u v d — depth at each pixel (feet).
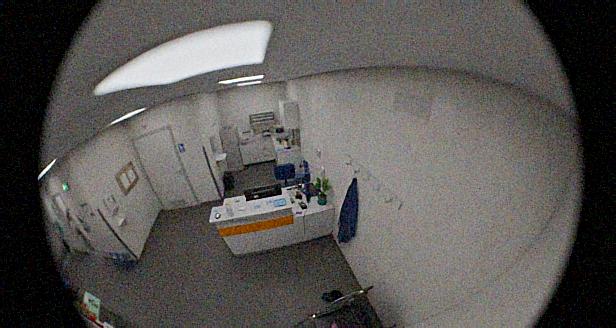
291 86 12.243
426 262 2.639
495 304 0.498
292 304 5.543
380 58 2.137
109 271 3.405
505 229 1.029
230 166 15.360
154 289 4.433
